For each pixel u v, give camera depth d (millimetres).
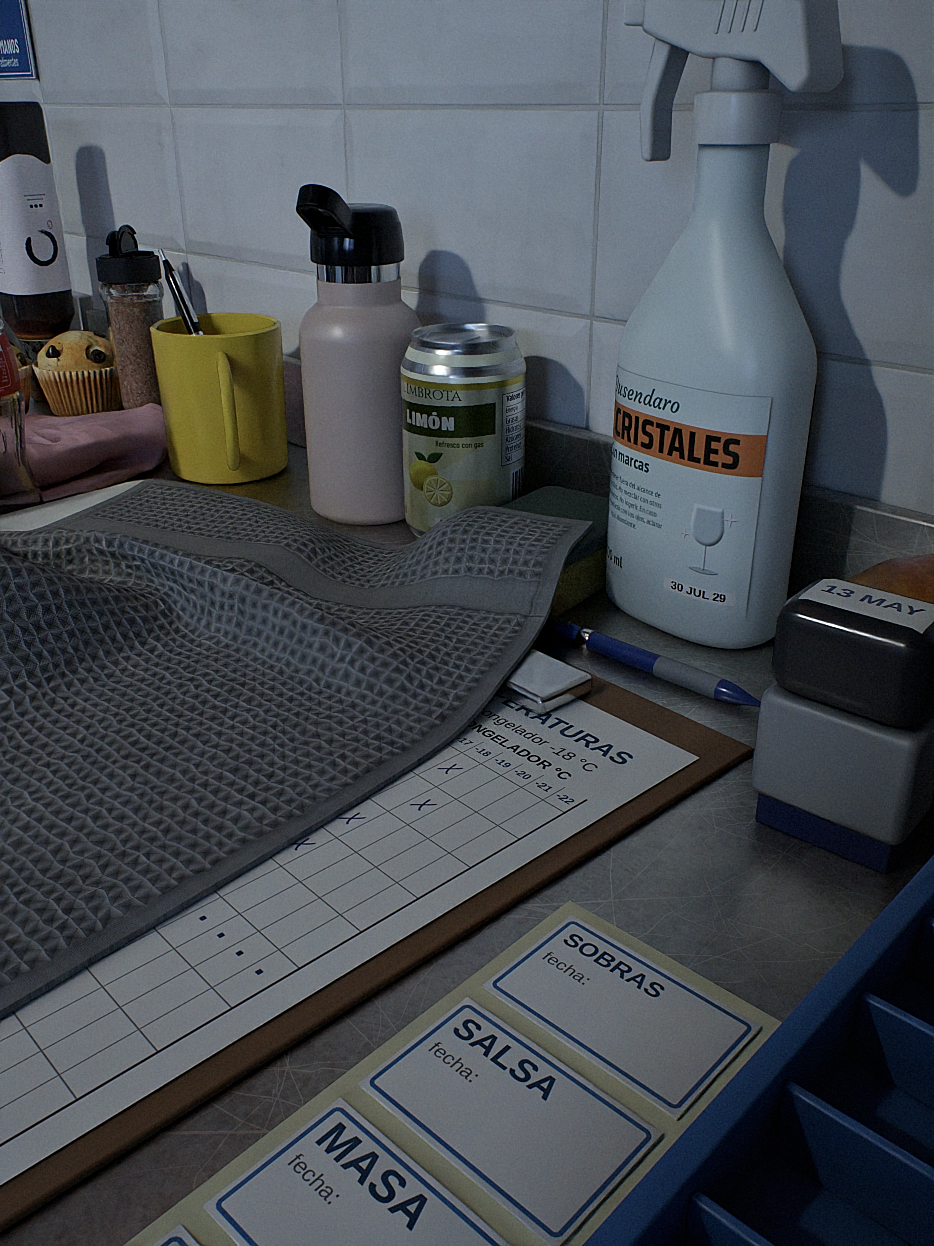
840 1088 273
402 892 340
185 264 856
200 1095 272
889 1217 237
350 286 590
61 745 414
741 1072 244
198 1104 272
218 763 402
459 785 393
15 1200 247
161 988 304
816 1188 248
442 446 568
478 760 407
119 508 623
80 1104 269
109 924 324
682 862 358
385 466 624
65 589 467
